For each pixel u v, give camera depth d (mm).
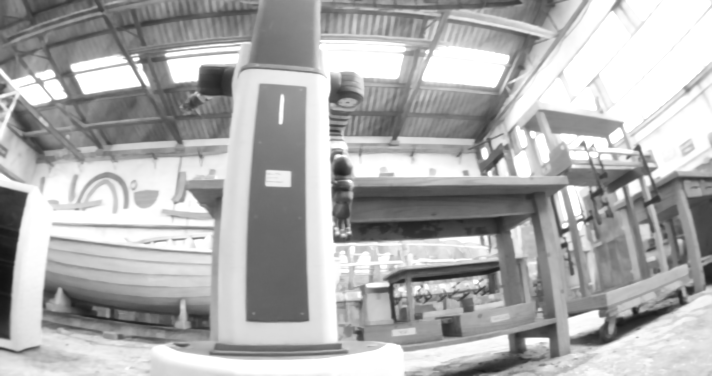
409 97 8242
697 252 1304
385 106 9365
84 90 7321
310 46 784
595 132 1904
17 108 7063
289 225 583
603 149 1503
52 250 2304
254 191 591
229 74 897
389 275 3425
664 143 3767
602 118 1734
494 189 1289
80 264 2411
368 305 3385
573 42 5984
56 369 860
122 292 2613
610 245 5127
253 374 397
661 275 1197
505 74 8471
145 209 8679
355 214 1249
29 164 8301
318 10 858
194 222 8723
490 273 3850
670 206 1571
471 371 1200
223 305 510
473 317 1181
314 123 680
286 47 764
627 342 962
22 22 4939
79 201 8443
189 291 2915
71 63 6479
